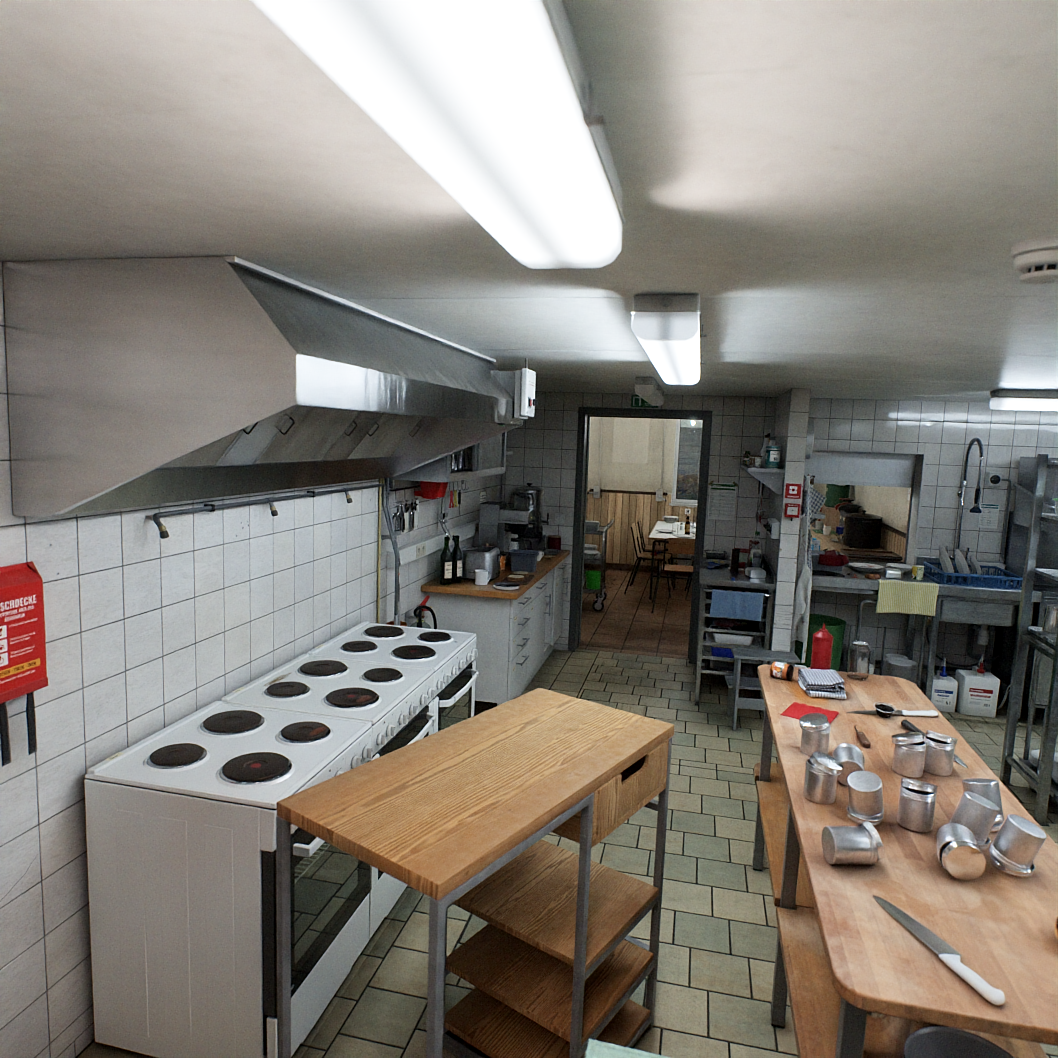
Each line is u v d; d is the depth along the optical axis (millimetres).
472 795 1756
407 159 1019
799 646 5461
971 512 5281
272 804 1945
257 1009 2021
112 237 1511
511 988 2135
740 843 3436
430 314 2363
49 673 1977
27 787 1931
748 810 3748
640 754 2070
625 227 1309
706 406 5958
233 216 1329
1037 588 5469
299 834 2079
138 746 2237
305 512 3225
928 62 709
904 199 1106
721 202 1153
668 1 629
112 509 2027
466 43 493
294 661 3104
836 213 1185
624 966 2241
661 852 2263
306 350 1681
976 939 1492
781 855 2597
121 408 1736
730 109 829
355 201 1216
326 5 454
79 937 2131
